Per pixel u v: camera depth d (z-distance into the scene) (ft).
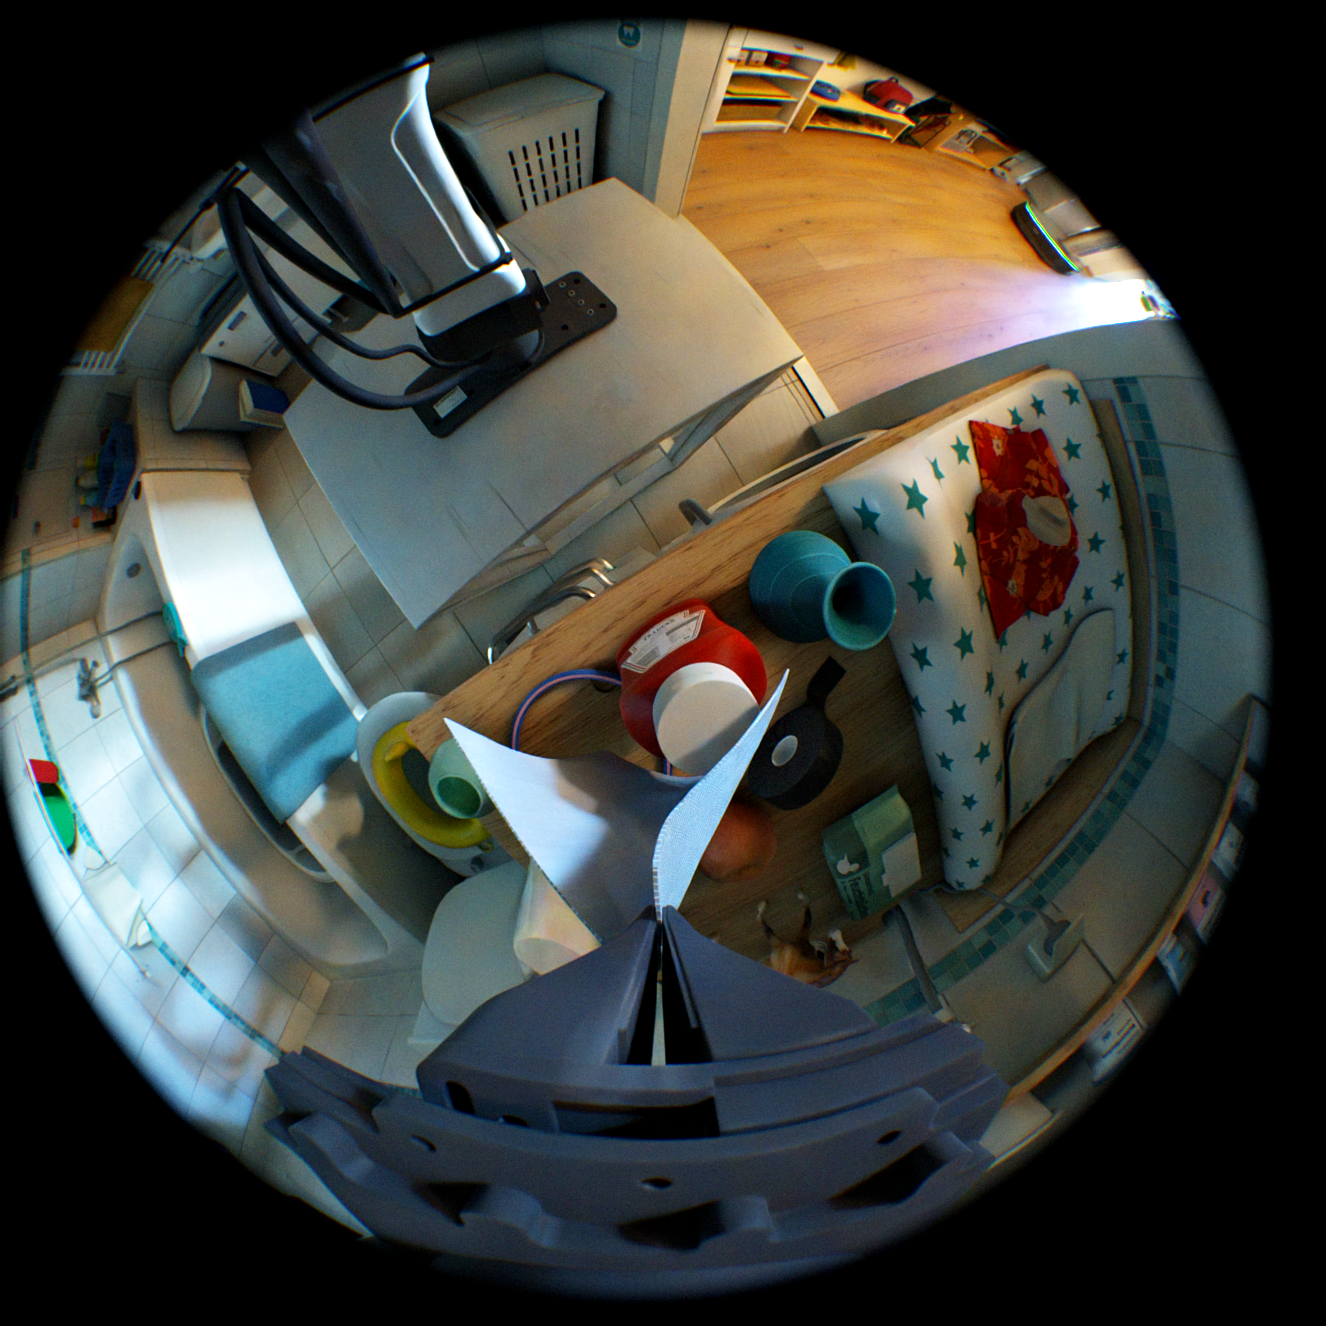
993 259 2.529
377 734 2.856
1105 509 0.839
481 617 4.082
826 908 1.508
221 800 3.204
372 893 2.815
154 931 1.365
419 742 1.222
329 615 3.987
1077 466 0.861
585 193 0.826
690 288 0.981
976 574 1.003
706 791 0.424
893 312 3.177
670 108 0.991
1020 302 2.768
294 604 3.665
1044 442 0.850
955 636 0.931
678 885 0.388
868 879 1.275
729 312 1.009
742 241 2.967
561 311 0.970
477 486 1.147
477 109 0.868
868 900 1.315
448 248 0.376
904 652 1.092
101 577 1.722
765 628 1.162
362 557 3.842
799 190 2.592
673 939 0.251
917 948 1.375
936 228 2.524
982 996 0.909
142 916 1.127
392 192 0.204
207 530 2.561
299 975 2.938
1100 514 0.870
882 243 2.809
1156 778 0.798
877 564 0.993
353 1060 1.968
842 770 1.305
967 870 1.267
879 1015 1.189
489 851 3.122
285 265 1.475
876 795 1.346
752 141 2.229
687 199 2.750
